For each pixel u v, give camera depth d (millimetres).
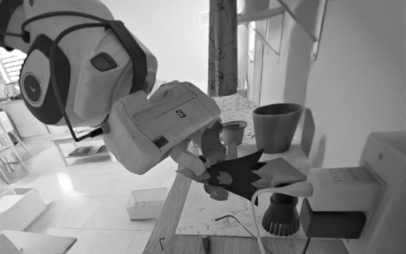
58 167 3854
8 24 390
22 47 422
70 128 232
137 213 2193
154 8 4118
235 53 713
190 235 399
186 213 449
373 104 279
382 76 262
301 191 231
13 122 5615
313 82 505
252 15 834
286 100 785
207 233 392
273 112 601
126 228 2171
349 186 206
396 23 241
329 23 421
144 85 330
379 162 204
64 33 235
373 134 216
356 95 319
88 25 253
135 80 289
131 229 2145
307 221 244
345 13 358
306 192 230
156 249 386
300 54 617
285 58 816
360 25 313
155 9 4123
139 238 2021
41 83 311
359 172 218
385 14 259
